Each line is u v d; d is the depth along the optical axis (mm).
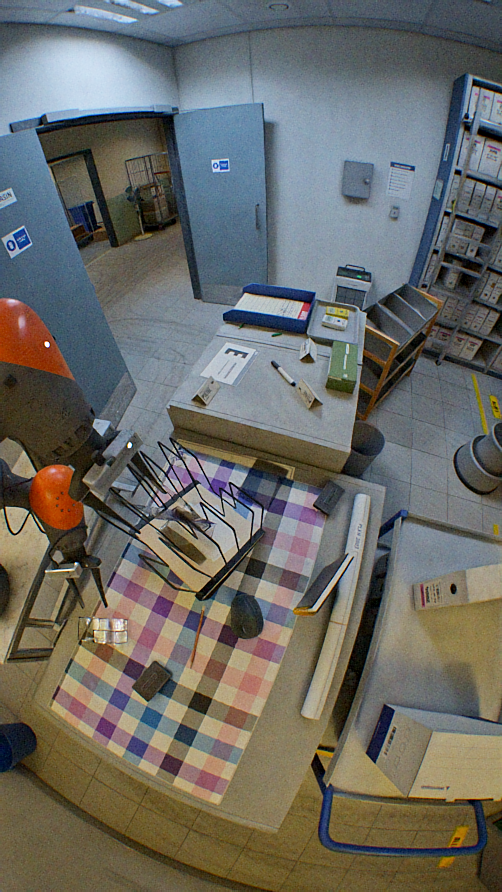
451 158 1093
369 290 2297
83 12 452
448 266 1634
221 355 1071
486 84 595
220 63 1209
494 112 699
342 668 572
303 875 487
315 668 582
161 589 733
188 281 3635
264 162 1756
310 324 1108
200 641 648
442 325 2176
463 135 937
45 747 967
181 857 601
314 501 842
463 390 2167
